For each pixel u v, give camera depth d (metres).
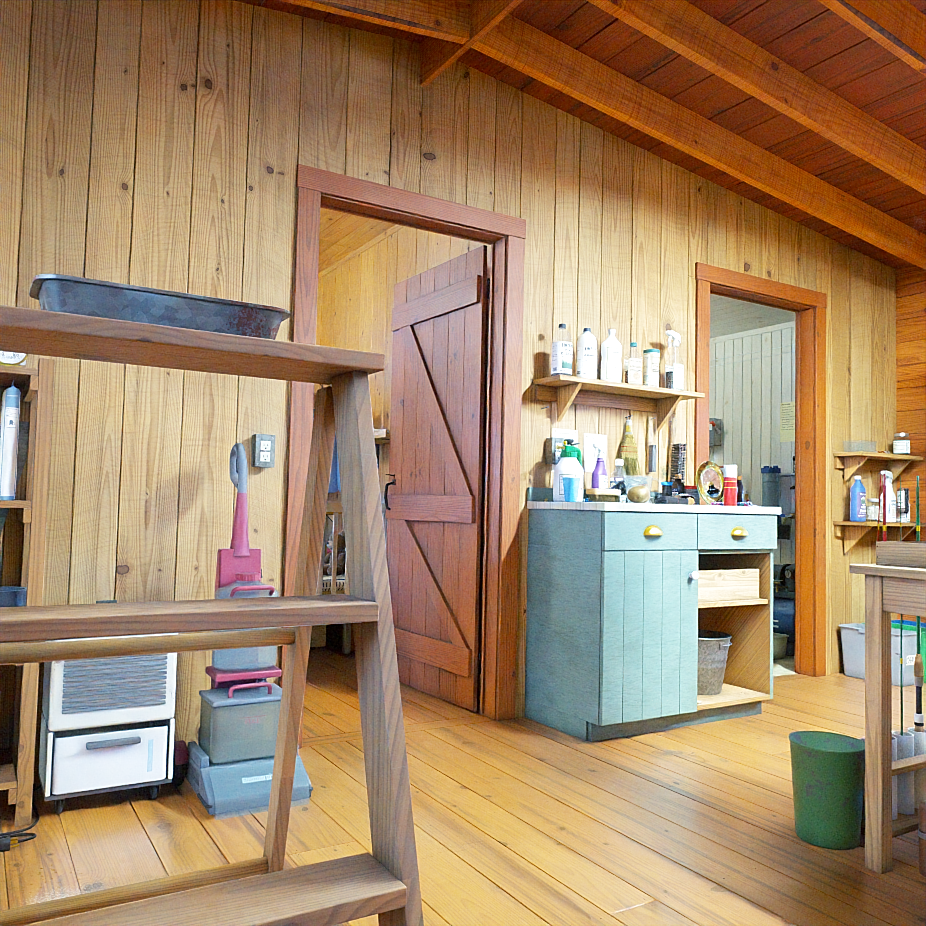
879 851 2.006
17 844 2.030
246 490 2.640
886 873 2.006
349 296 5.239
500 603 3.363
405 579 3.981
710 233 4.109
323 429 1.018
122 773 2.296
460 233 3.420
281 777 1.083
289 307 2.954
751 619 3.625
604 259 3.739
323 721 3.270
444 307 3.763
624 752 2.955
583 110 3.619
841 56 3.051
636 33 3.059
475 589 3.473
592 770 2.741
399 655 3.994
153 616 0.738
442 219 3.278
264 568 2.874
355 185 3.084
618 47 3.153
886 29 2.661
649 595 3.153
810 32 2.941
